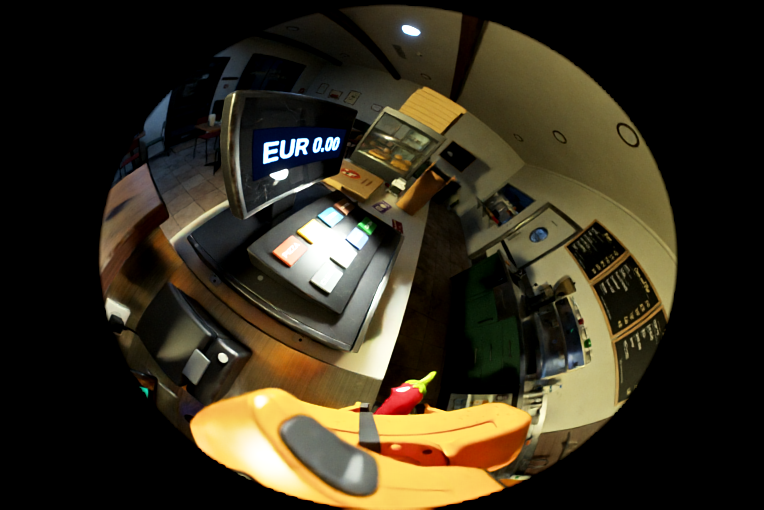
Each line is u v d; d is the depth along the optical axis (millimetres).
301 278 235
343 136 251
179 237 185
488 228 3108
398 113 628
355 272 316
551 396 438
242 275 203
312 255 268
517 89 537
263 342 229
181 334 73
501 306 1270
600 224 754
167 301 76
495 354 968
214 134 811
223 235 208
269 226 282
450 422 61
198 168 905
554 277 1288
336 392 236
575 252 1097
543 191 2000
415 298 1747
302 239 267
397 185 855
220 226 210
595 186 793
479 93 1189
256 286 209
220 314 201
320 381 239
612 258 551
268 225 281
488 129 2556
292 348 257
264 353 216
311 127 161
